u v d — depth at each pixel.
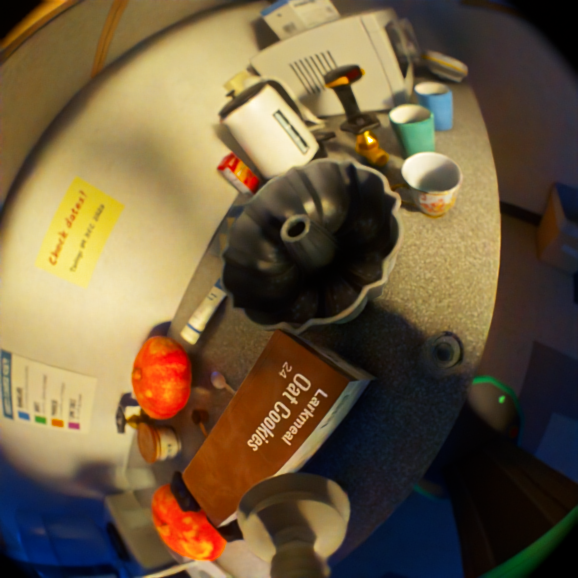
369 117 0.266
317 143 0.416
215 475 0.148
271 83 0.329
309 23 0.220
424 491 0.492
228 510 0.128
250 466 0.137
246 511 0.055
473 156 0.233
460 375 0.185
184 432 0.385
